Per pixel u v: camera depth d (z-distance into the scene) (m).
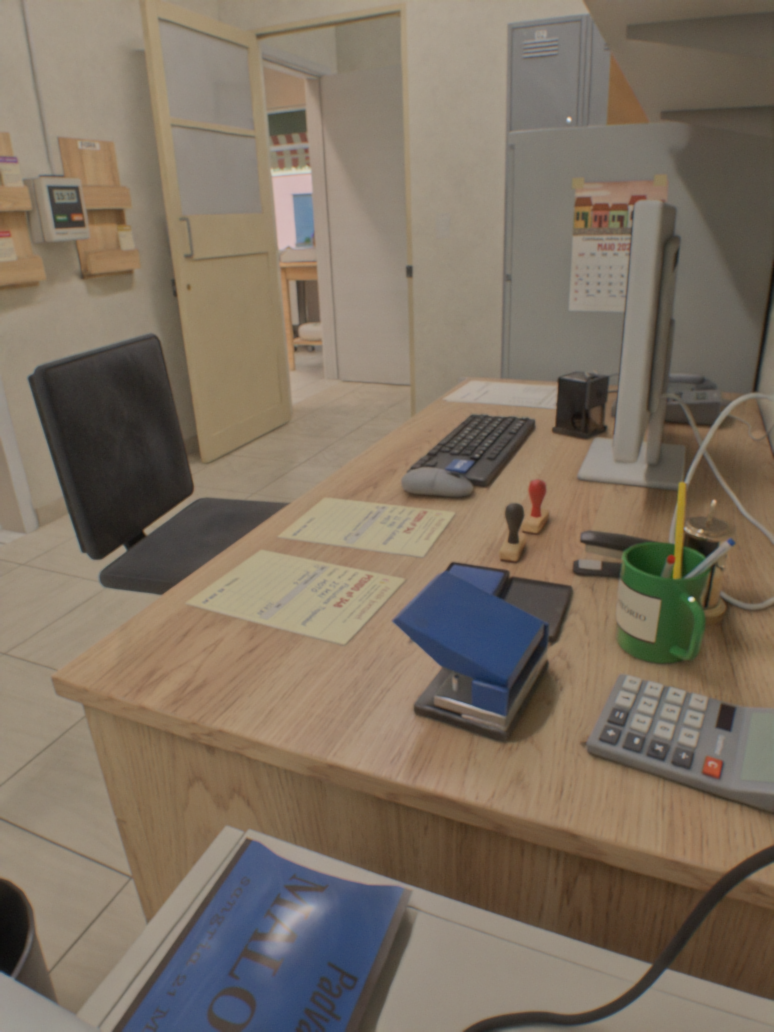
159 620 0.747
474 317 3.519
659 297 0.884
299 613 0.747
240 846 0.487
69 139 2.706
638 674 0.628
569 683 0.620
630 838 0.461
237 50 3.293
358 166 4.545
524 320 1.766
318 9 3.226
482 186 3.256
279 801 0.604
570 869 0.498
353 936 0.415
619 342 1.694
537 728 0.567
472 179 3.261
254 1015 0.364
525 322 1.767
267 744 0.564
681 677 0.620
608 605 0.741
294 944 0.403
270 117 9.906
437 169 3.306
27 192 2.516
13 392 2.656
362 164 4.529
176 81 2.948
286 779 0.588
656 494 1.026
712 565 0.680
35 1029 0.188
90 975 1.097
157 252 3.278
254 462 3.529
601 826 0.471
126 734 0.660
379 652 0.677
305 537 0.927
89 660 0.681
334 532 0.939
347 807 0.570
